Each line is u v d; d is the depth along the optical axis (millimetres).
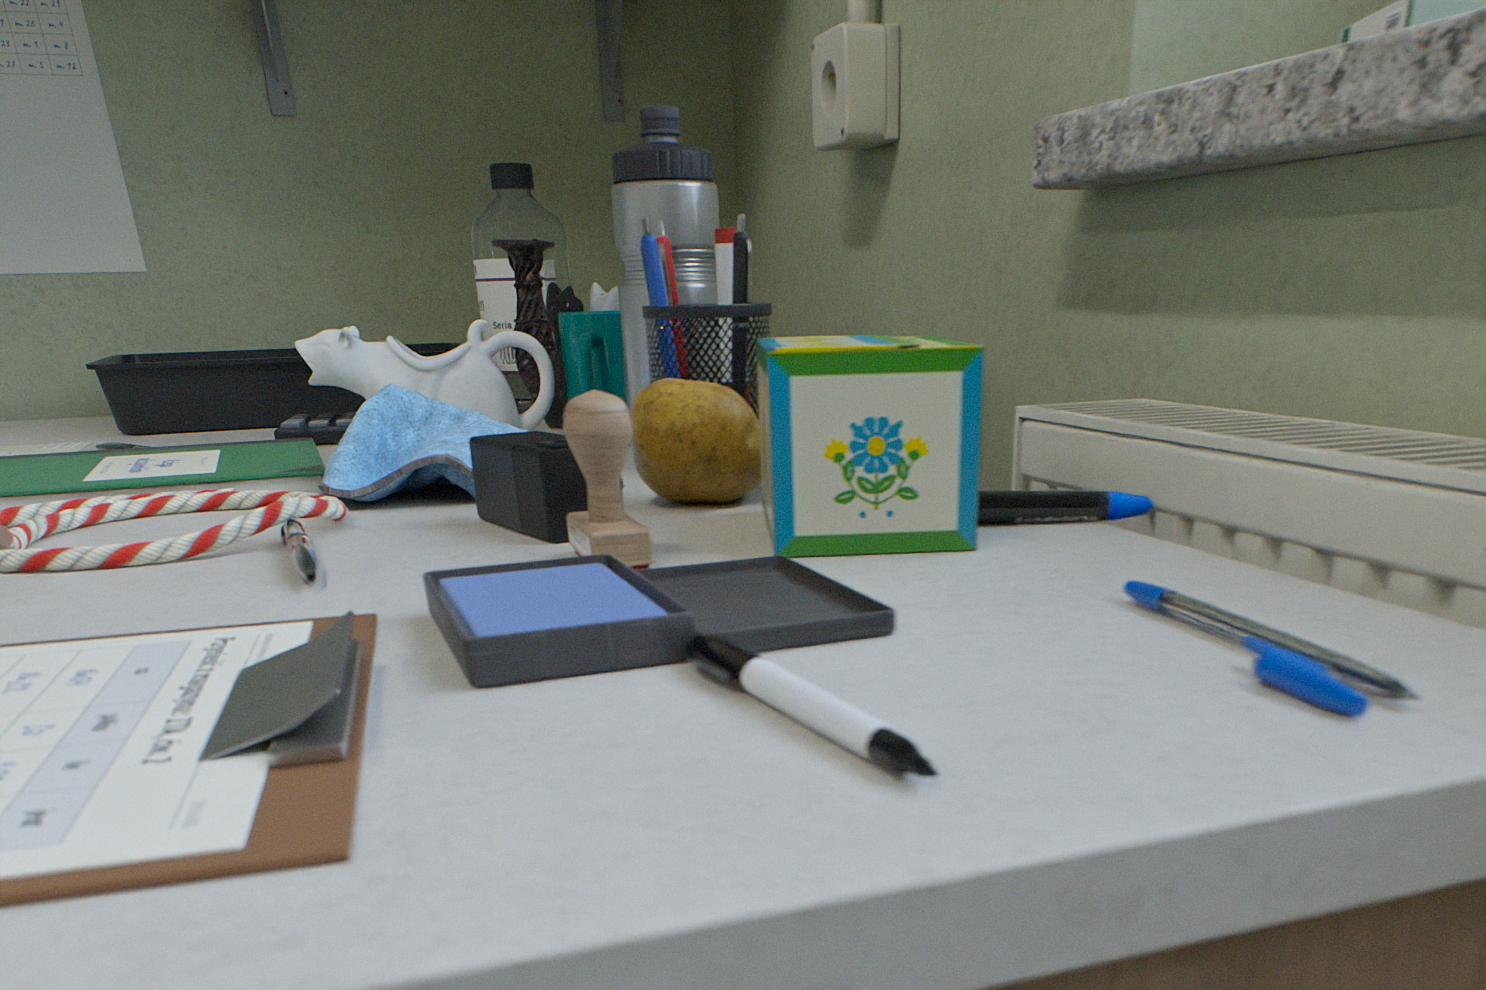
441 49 1320
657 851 259
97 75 1229
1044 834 262
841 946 243
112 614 469
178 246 1312
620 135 1413
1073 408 726
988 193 949
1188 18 766
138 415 1097
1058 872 255
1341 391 654
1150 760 301
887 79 1044
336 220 1352
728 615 433
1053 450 703
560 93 1375
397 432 733
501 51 1340
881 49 1031
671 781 296
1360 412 645
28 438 1108
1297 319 674
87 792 287
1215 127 638
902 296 1118
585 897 240
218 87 1268
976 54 929
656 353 757
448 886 246
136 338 1333
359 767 303
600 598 412
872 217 1146
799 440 515
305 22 1270
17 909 241
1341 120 562
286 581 517
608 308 979
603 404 499
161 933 230
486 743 324
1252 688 352
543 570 456
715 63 1416
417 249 1390
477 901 239
